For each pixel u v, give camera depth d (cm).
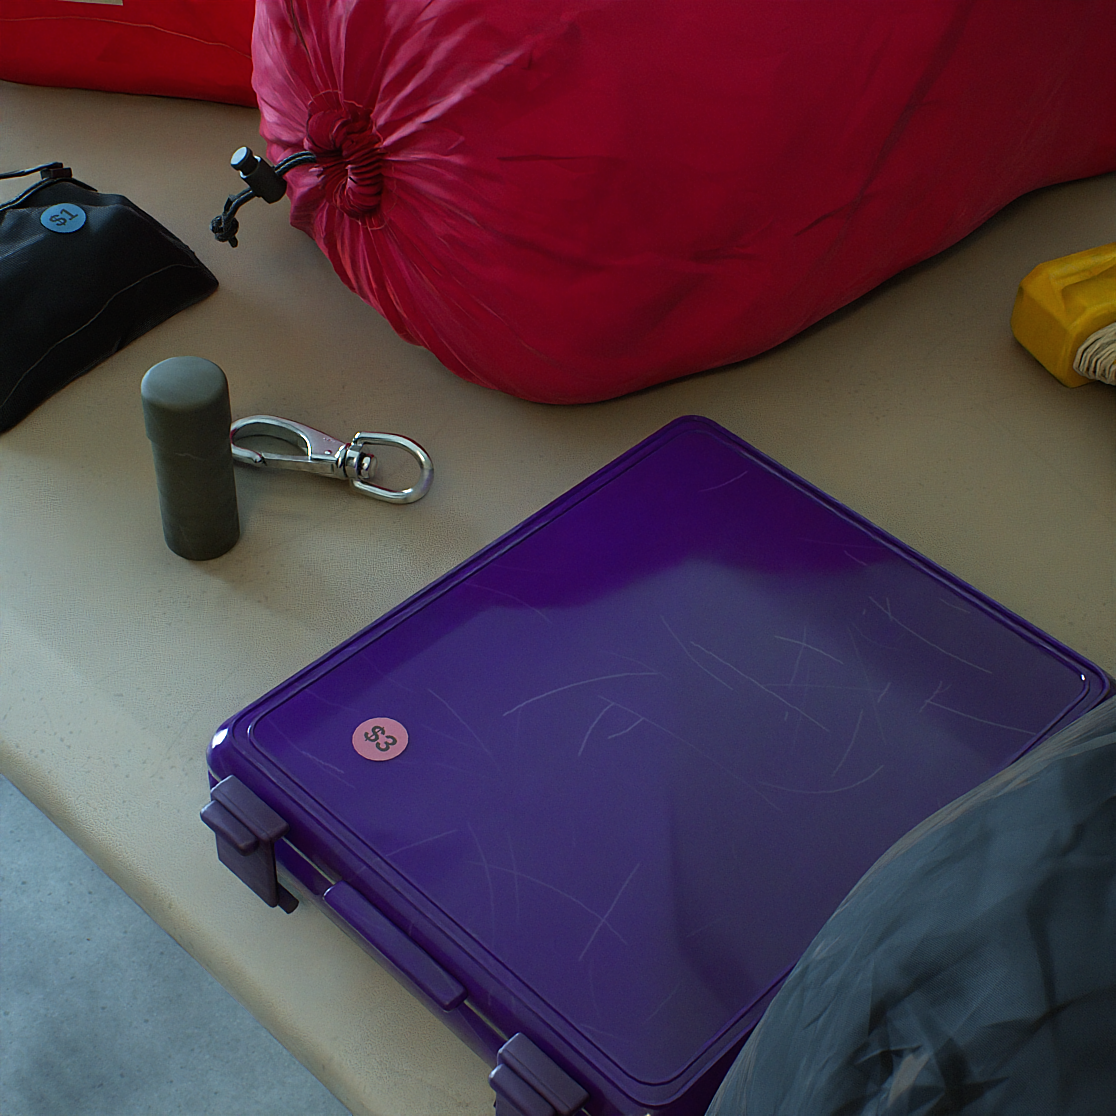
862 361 91.3
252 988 68.2
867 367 91.0
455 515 82.8
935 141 86.7
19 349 85.2
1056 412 89.3
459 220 80.8
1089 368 89.0
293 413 86.9
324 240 88.8
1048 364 89.6
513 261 80.3
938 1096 43.1
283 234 96.2
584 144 77.3
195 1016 151.1
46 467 83.7
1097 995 42.9
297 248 95.4
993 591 81.1
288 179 90.0
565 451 86.0
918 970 45.2
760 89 80.1
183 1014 151.2
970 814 48.8
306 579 79.8
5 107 102.6
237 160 83.3
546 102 76.9
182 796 72.2
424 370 89.4
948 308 94.4
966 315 94.0
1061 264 89.6
